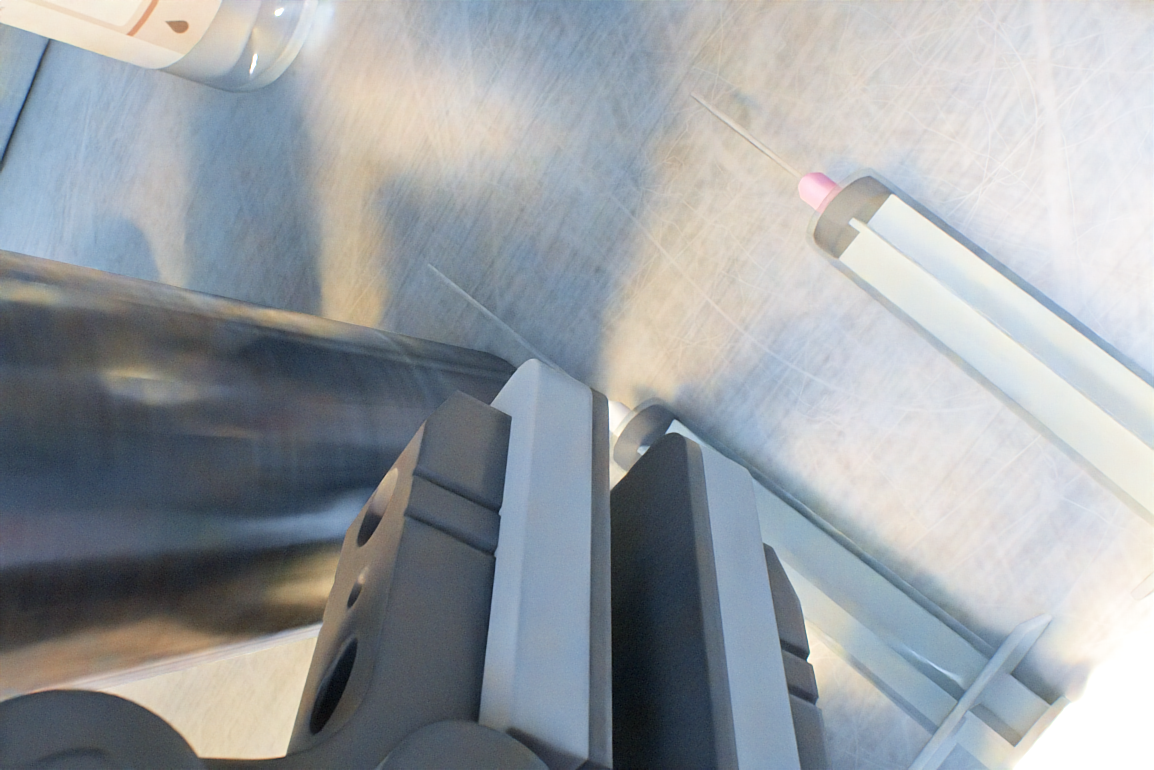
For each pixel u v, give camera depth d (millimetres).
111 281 202
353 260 345
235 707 366
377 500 84
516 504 75
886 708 232
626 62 284
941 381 229
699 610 75
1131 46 211
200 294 222
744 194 260
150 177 419
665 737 71
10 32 461
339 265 349
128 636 188
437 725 55
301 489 209
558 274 294
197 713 378
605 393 281
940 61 234
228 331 211
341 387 226
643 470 94
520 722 59
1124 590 205
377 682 61
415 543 70
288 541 208
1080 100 216
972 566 223
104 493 174
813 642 243
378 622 65
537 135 301
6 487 161
